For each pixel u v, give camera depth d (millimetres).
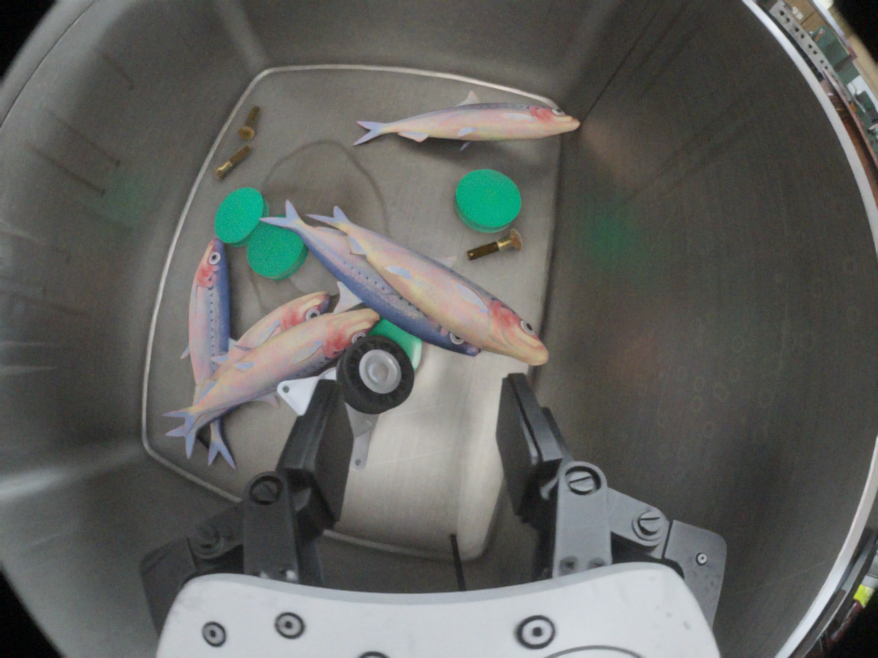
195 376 256
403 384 255
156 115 184
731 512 59
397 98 322
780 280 60
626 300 163
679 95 108
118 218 189
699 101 93
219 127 297
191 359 254
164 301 282
